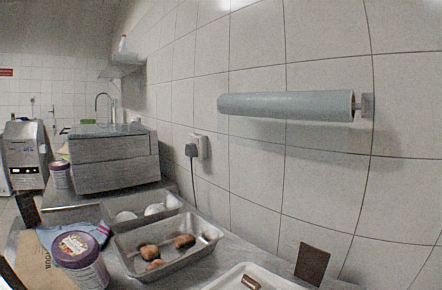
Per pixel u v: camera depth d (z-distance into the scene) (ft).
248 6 1.705
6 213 1.903
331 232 1.105
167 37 2.939
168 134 2.824
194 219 1.524
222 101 1.413
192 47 2.357
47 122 5.841
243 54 1.741
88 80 7.654
